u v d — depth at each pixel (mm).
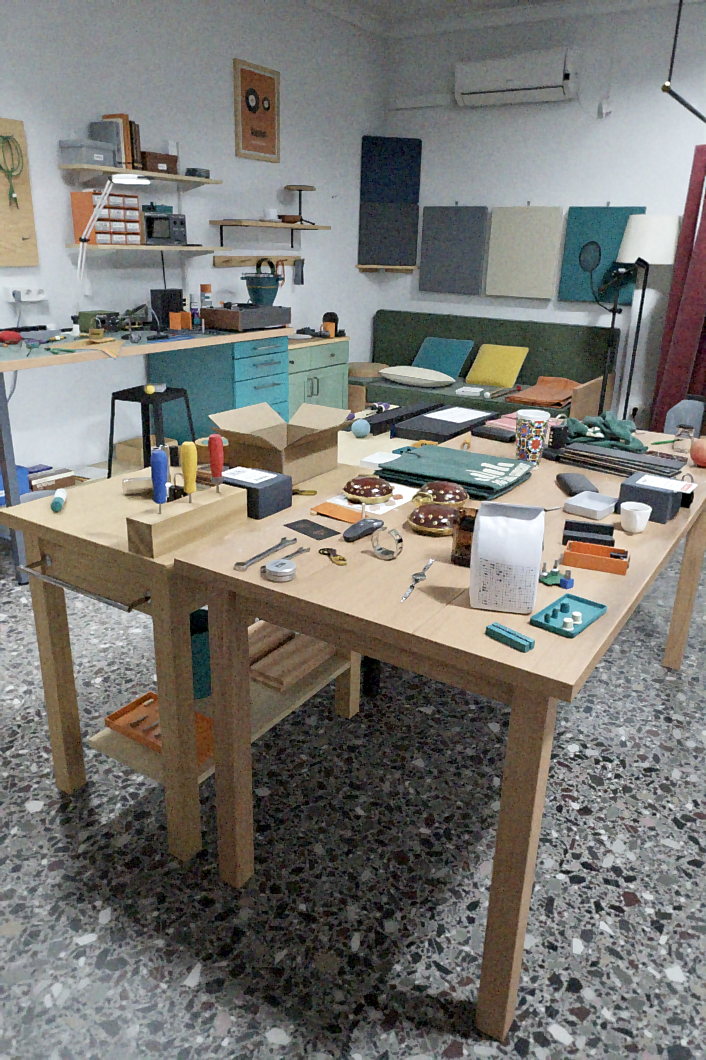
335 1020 1401
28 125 3385
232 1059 1329
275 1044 1356
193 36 4043
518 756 1176
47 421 3785
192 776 1695
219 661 1496
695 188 4287
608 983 1488
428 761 2113
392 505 1741
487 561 1222
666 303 5001
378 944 1556
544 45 4963
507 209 5329
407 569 1401
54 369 3757
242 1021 1394
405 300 6006
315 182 5152
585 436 2255
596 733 2257
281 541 1500
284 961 1513
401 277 5969
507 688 1174
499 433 2341
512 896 1261
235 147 4461
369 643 1298
